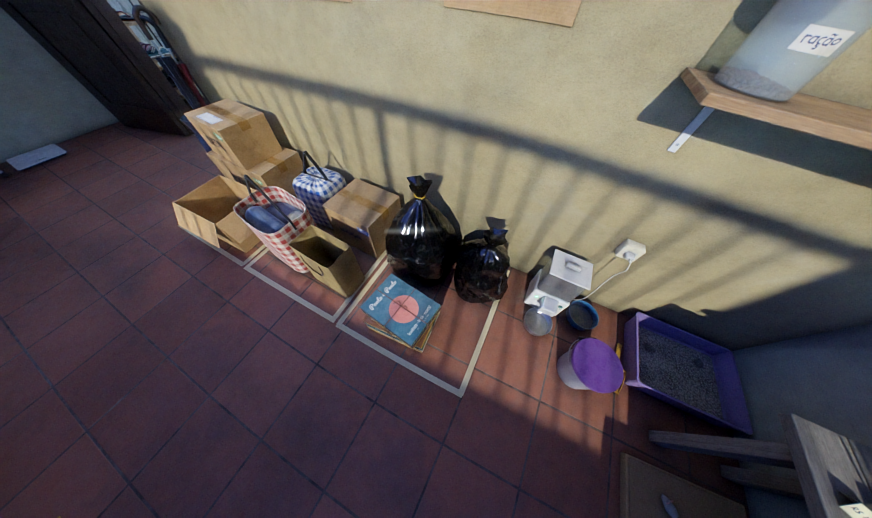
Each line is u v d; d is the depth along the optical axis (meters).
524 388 0.909
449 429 0.817
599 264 0.963
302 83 0.960
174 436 0.745
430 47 0.651
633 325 1.007
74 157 1.659
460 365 0.952
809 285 0.634
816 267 0.594
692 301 0.874
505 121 0.717
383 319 0.870
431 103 0.781
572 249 0.973
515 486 0.728
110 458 0.696
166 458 0.709
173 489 0.667
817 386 0.677
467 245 1.015
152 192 1.462
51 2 1.213
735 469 0.728
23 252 1.133
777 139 0.464
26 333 0.899
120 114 1.848
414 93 0.780
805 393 0.696
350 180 1.343
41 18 1.307
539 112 0.653
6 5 1.281
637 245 0.796
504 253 0.939
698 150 0.544
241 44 0.944
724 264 0.712
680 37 0.430
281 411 0.815
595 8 0.455
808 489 0.419
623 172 0.664
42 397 0.775
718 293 0.796
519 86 0.627
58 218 1.287
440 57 0.660
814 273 0.606
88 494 0.642
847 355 0.644
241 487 0.685
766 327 0.800
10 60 1.466
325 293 1.107
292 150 1.302
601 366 0.800
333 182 1.158
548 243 1.012
